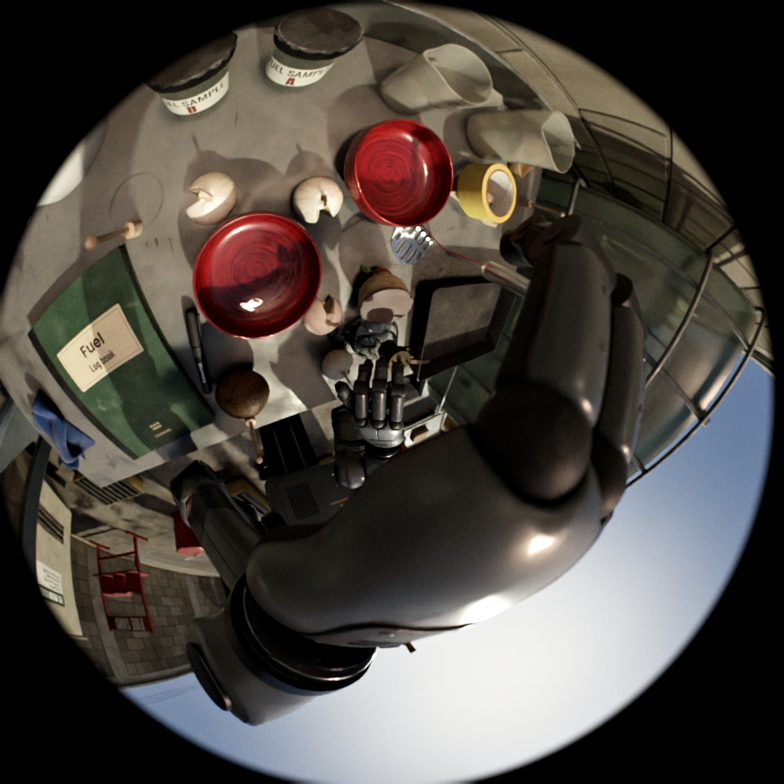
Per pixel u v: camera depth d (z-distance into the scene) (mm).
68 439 126
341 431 530
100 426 172
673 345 219
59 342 75
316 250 206
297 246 222
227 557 145
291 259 233
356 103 118
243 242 187
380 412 280
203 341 246
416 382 1316
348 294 325
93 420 159
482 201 226
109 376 158
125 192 63
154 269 148
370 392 1636
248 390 270
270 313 263
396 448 369
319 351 370
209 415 304
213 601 3047
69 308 73
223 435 367
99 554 883
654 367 284
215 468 1572
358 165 180
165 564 2157
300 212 189
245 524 188
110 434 192
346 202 223
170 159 74
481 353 587
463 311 487
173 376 230
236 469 1727
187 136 65
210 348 258
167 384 229
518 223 371
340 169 186
